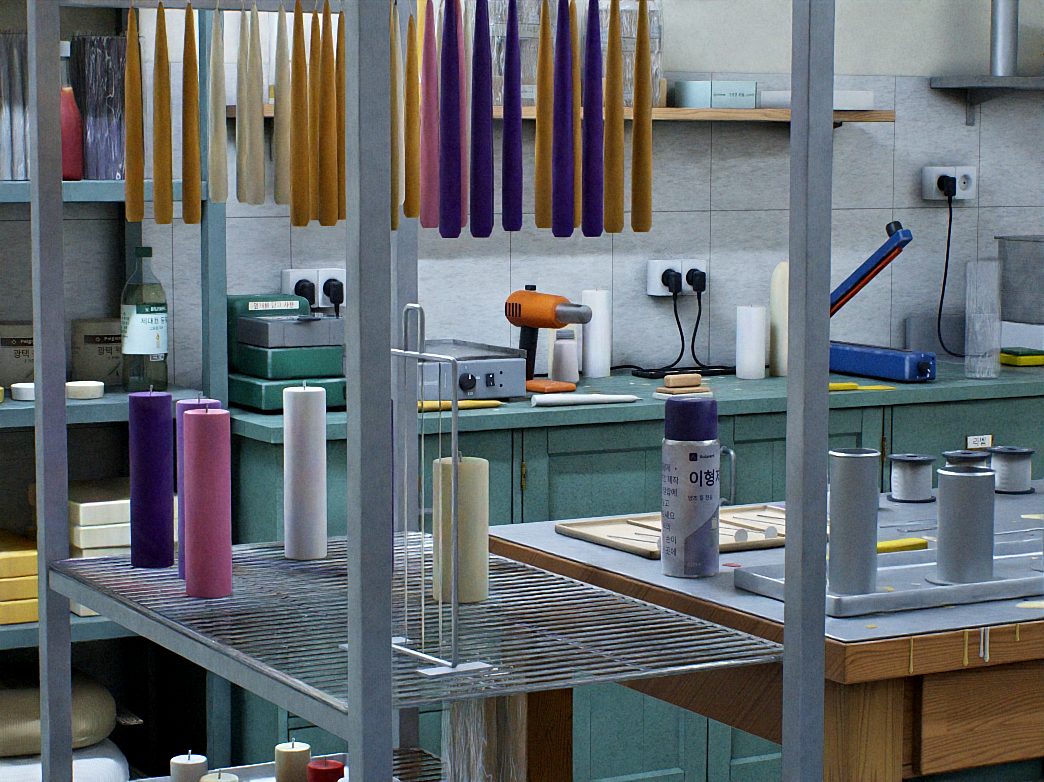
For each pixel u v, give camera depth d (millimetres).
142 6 2834
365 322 2044
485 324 5056
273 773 2932
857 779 2448
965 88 5601
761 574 2686
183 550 2704
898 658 2421
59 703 2858
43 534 2833
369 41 2022
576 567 2845
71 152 4169
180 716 4649
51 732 2856
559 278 5132
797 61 2257
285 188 2689
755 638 2403
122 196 4151
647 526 3049
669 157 5238
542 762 3050
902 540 2904
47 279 2803
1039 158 5742
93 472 4667
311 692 2172
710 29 5264
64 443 2832
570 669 2263
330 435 4210
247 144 2672
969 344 5644
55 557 2839
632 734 4603
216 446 2586
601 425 4496
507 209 2446
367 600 2069
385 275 2049
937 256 5620
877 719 2453
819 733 2319
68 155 4167
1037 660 2545
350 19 2030
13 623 4166
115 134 4283
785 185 5393
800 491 2286
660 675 2258
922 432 4865
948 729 2495
